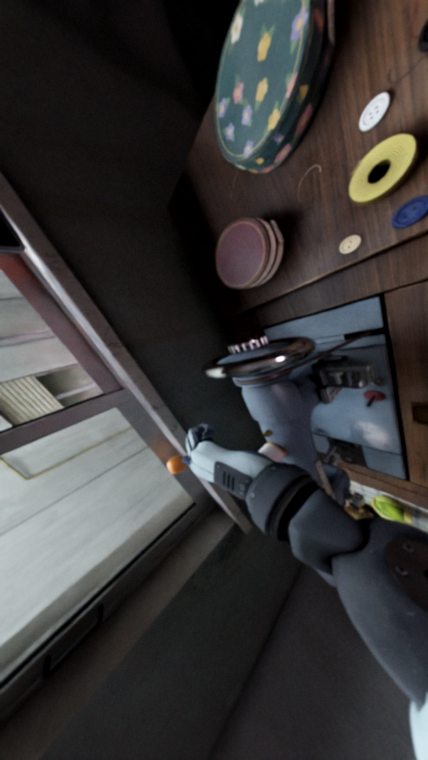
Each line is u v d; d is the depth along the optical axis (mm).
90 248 307
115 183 332
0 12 248
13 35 255
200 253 338
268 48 134
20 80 259
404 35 119
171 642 387
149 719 357
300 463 224
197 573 429
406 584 68
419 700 59
